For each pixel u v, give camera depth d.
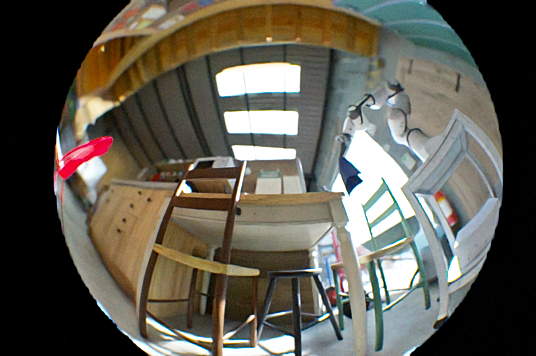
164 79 3.145
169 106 4.071
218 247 0.902
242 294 0.624
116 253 0.234
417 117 0.856
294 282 0.389
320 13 0.896
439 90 0.405
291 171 1.630
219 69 3.318
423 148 0.311
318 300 0.538
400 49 0.649
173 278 0.399
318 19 0.990
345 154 3.098
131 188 0.673
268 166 1.716
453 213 0.351
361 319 0.147
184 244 0.598
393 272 1.056
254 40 1.300
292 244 0.693
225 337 0.119
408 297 0.241
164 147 5.344
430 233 0.170
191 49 1.133
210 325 0.298
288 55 2.876
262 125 4.794
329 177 4.073
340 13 0.821
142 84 1.331
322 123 4.093
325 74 3.048
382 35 0.780
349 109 0.615
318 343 0.191
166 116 4.286
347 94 2.449
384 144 1.565
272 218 0.464
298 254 0.875
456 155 0.187
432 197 0.334
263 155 5.899
